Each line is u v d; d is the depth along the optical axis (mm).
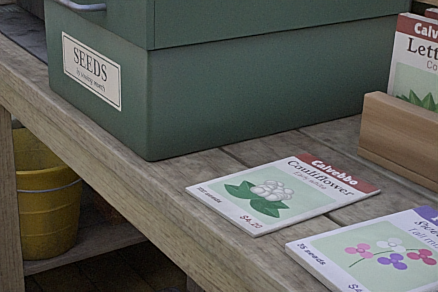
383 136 605
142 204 670
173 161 611
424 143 572
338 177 586
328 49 669
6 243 1149
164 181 576
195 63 593
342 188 569
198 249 597
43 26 973
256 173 588
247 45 616
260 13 608
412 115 576
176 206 550
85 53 666
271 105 655
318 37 657
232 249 494
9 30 949
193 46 587
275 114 662
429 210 533
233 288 563
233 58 613
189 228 539
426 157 573
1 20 993
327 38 664
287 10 622
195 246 601
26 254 1449
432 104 582
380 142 609
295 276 461
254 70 630
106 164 645
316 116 692
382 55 712
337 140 664
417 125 574
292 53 647
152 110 587
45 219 1416
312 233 510
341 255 474
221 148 645
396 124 591
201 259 596
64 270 1868
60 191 1405
